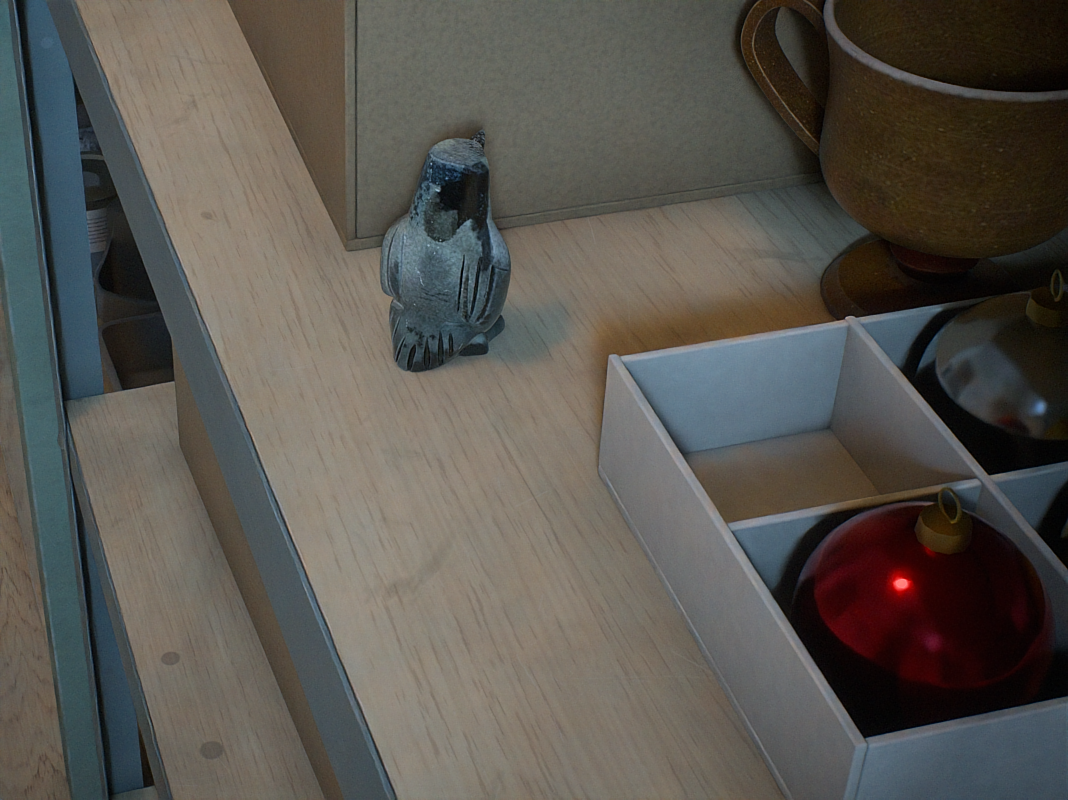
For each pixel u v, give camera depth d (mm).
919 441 513
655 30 637
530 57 631
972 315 521
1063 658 459
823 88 668
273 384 596
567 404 585
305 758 1030
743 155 677
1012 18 604
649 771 463
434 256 583
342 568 525
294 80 704
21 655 1808
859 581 436
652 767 464
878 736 414
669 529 504
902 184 564
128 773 1535
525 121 645
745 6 640
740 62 653
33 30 1141
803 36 653
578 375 597
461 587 518
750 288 636
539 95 641
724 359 540
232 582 1147
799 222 670
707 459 556
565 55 634
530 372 599
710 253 655
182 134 730
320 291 639
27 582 1892
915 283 613
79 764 1603
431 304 593
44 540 1453
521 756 467
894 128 556
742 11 641
